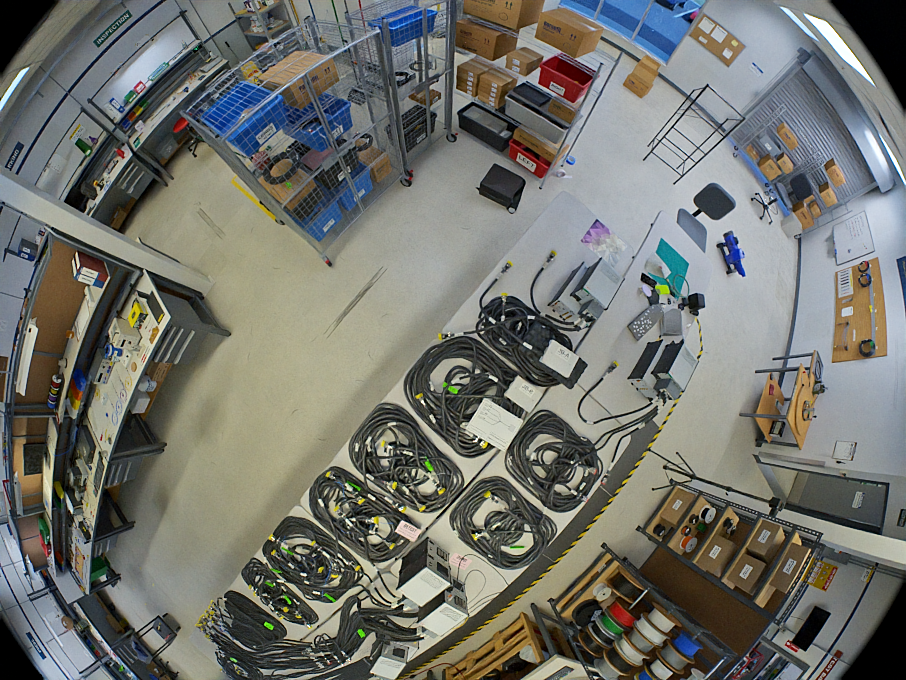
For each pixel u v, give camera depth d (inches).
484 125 100.67
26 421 31.65
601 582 79.49
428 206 108.35
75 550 49.20
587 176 111.57
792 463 69.02
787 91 51.29
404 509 66.16
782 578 26.10
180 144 109.16
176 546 88.80
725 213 77.63
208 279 102.90
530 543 66.50
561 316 73.18
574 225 77.04
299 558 65.08
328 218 91.70
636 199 110.81
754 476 94.63
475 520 67.39
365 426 68.50
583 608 76.02
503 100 85.63
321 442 97.51
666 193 112.06
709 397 100.05
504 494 67.28
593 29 43.41
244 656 56.16
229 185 110.65
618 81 123.53
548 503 66.56
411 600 52.08
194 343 84.45
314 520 66.78
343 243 106.31
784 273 109.57
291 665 57.95
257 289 104.06
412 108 95.20
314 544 62.05
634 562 91.26
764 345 103.33
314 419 98.46
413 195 108.96
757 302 106.23
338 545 63.70
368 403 99.38
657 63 113.94
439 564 56.98
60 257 34.60
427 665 84.61
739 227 111.78
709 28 62.82
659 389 62.26
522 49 63.65
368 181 88.89
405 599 52.14
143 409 89.52
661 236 77.44
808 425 65.30
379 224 107.30
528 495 68.22
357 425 98.43
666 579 71.69
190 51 71.34
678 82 119.71
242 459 95.98
